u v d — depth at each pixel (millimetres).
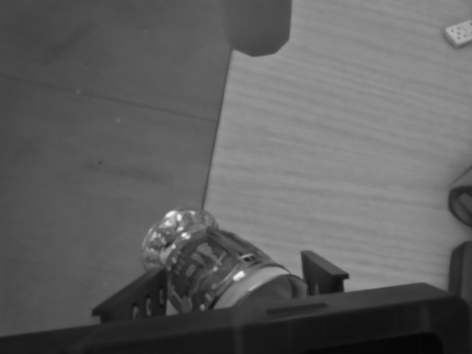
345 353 109
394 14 508
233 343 91
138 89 1218
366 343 110
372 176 391
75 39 1226
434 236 383
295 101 402
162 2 1388
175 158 1160
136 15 1332
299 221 347
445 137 443
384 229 370
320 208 359
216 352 90
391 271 354
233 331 91
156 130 1179
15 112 1078
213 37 1390
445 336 100
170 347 88
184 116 1226
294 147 378
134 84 1221
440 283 363
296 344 93
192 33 1370
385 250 361
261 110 385
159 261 211
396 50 480
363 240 358
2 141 1037
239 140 363
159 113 1205
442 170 421
